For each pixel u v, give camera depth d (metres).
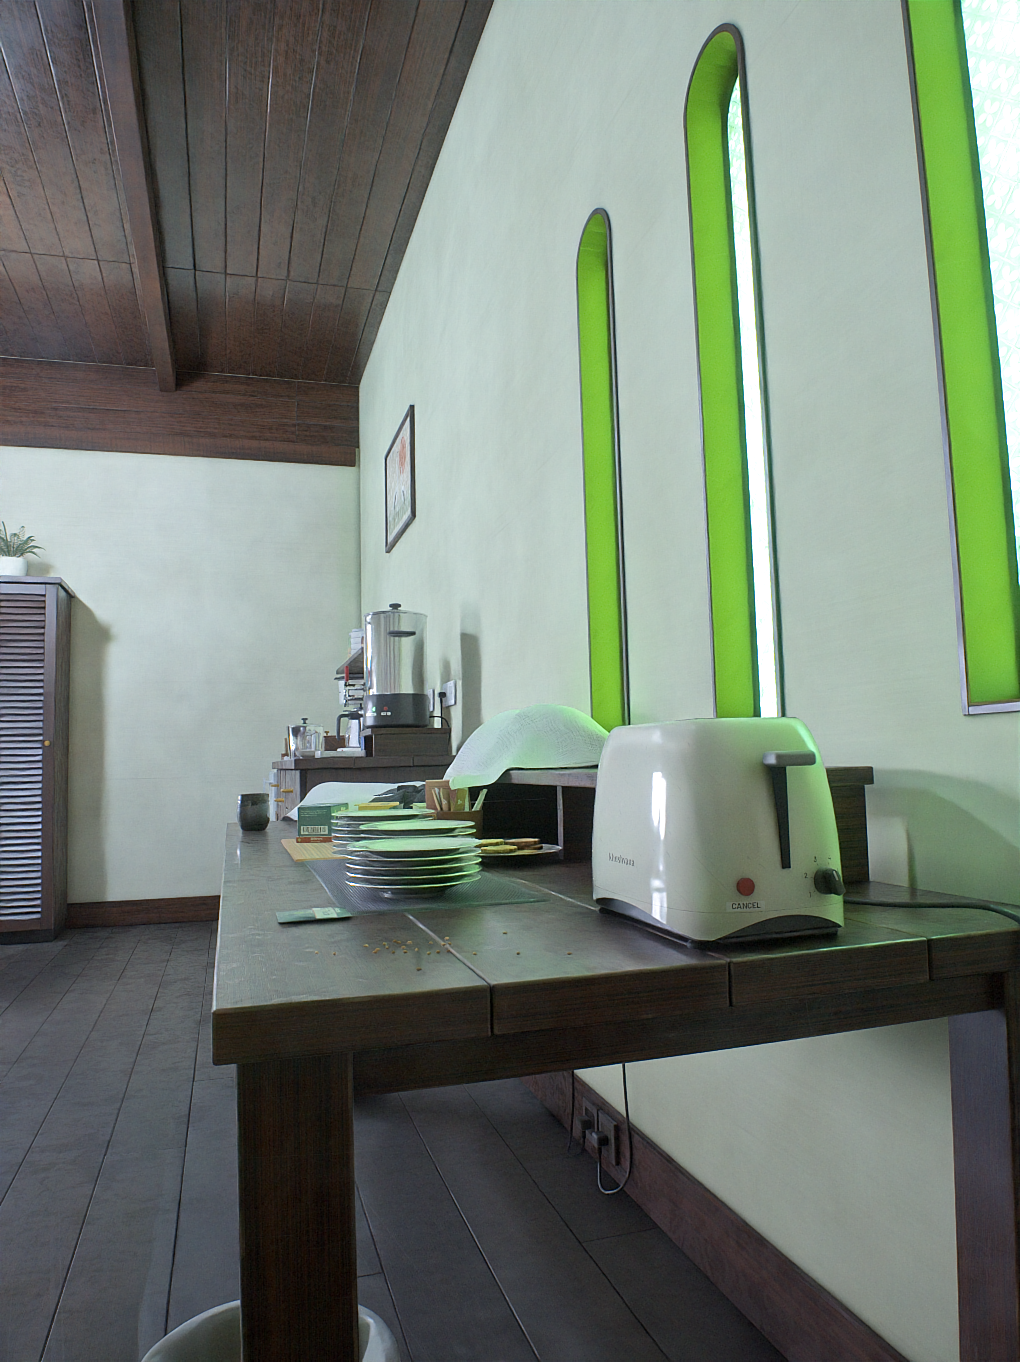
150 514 5.286
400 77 3.109
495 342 2.761
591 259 2.089
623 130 1.850
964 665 0.977
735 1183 1.428
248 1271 0.580
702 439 1.531
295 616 5.478
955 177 1.036
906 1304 1.053
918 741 1.053
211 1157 1.998
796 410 1.283
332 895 1.065
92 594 5.155
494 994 0.630
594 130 2.001
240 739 5.321
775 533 1.335
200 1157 1.998
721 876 0.716
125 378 5.309
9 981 3.719
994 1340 0.775
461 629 3.157
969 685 0.972
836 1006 0.741
